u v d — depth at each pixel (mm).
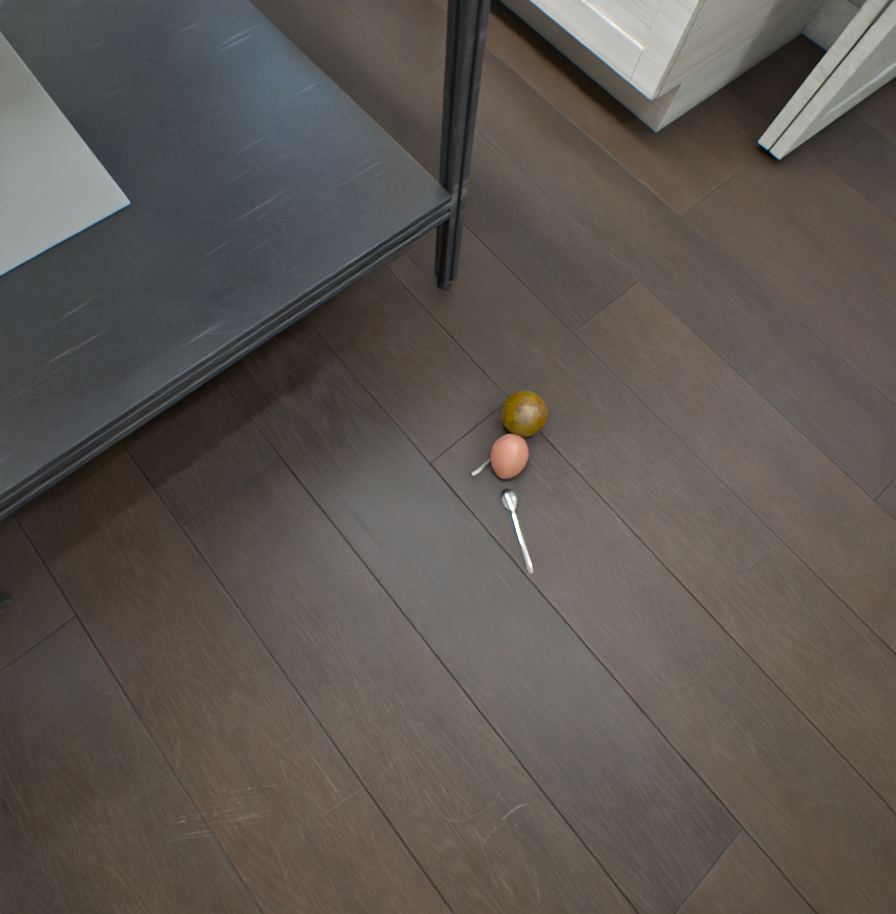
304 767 632
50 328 548
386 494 743
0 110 452
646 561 736
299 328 817
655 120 980
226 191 617
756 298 889
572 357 831
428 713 659
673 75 849
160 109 649
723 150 992
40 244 566
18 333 544
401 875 604
